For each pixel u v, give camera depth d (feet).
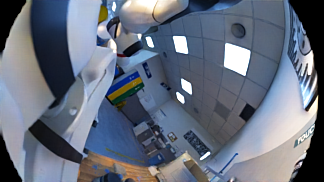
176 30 7.778
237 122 6.633
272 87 2.194
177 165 3.204
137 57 15.817
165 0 0.382
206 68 7.543
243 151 1.958
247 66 3.843
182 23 6.544
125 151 7.598
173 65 12.513
